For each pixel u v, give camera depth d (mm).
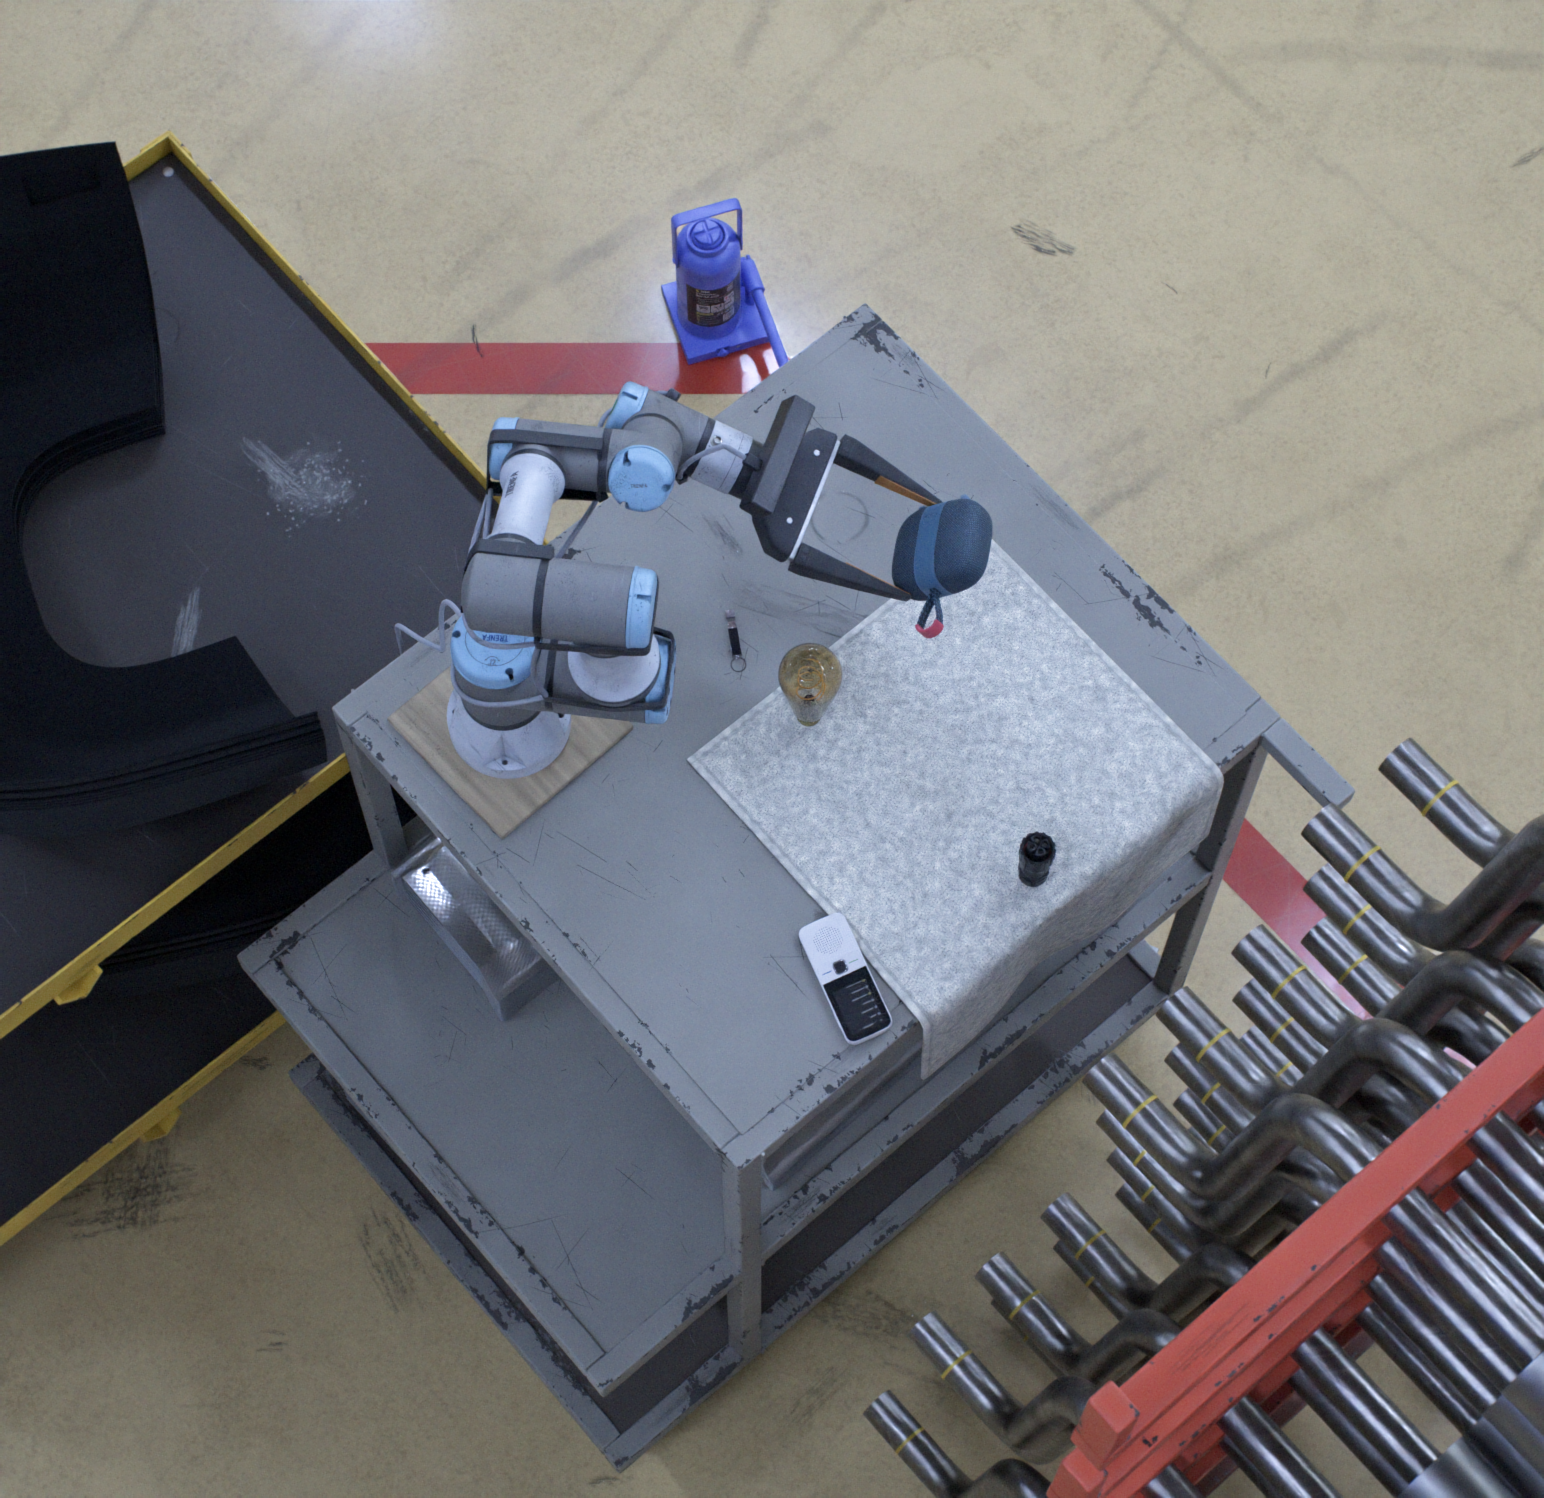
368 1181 4273
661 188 4875
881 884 3343
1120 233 4843
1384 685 4552
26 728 3634
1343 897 3360
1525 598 4605
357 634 3758
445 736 3404
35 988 3589
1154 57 4966
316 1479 4121
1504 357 4759
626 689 3185
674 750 3407
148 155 3992
